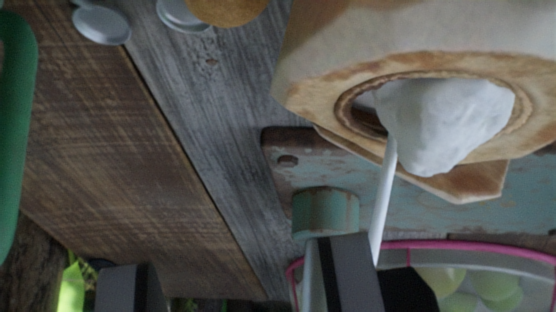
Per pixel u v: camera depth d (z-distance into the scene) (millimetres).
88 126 604
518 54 285
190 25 454
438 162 324
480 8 279
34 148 650
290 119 573
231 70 512
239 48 486
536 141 352
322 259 116
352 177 621
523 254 819
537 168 585
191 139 616
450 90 307
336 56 300
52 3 451
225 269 969
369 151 388
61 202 772
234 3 370
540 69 295
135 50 495
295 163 588
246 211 766
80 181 715
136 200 754
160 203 758
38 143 640
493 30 282
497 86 309
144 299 115
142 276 118
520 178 604
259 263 935
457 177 389
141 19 462
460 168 394
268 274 980
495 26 281
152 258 942
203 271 984
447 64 296
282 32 466
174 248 897
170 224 817
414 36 286
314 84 314
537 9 277
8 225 331
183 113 574
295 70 311
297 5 319
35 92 556
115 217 806
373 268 114
